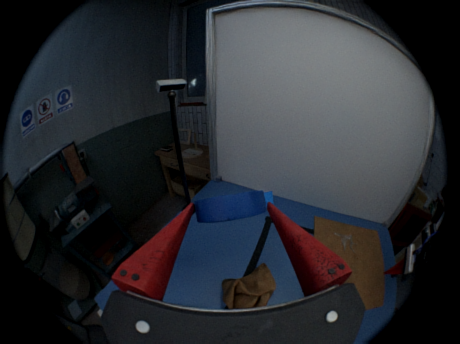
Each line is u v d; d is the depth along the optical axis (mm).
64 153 467
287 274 344
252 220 558
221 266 390
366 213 448
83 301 367
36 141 303
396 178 284
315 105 400
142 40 840
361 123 325
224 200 132
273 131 536
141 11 534
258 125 553
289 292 288
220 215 129
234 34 369
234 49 412
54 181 554
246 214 130
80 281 443
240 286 288
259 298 274
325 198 553
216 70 497
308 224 514
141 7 483
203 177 1366
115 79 854
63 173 646
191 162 1303
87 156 869
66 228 493
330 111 379
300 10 186
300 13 197
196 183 1989
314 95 382
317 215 550
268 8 235
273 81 429
